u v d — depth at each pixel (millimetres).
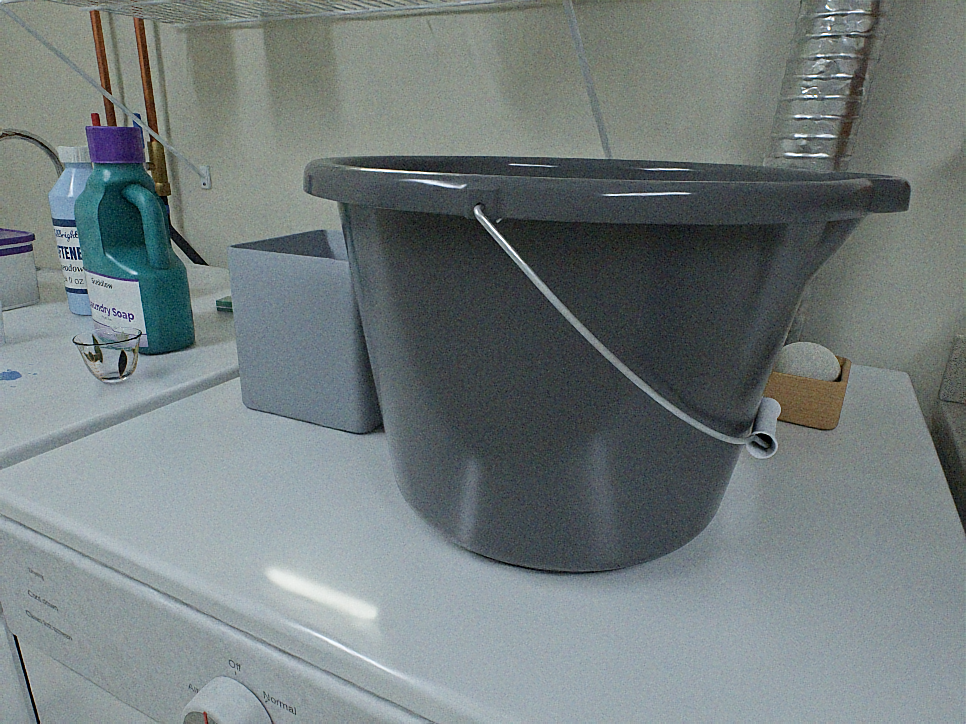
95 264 775
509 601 383
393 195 295
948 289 843
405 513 469
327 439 580
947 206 819
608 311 304
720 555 430
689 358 324
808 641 357
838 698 321
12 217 1791
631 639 356
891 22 792
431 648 346
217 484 501
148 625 429
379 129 1169
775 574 412
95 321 819
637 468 352
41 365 742
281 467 529
